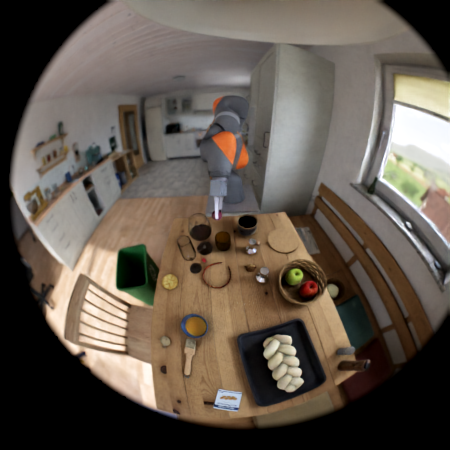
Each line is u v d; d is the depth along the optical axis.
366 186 0.811
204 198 2.346
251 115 1.811
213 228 0.789
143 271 0.958
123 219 1.655
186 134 3.778
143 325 0.377
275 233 0.769
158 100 2.984
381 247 0.528
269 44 0.960
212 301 0.430
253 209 1.100
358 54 0.388
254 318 0.378
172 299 0.402
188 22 0.089
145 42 0.511
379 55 0.238
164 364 0.134
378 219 0.607
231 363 0.204
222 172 0.536
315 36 0.118
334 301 0.552
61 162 0.675
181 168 3.501
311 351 0.217
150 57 0.883
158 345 0.203
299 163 1.176
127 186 2.498
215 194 0.512
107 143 1.932
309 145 1.093
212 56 1.331
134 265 0.876
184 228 0.765
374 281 0.506
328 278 0.704
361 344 0.226
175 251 0.618
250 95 1.603
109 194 1.758
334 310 0.361
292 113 0.926
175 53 1.010
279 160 1.132
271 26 0.128
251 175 1.792
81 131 1.027
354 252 0.759
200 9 0.067
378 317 0.339
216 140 0.517
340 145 0.931
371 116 0.560
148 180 2.837
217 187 0.512
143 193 2.346
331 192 1.059
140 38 0.404
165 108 3.366
